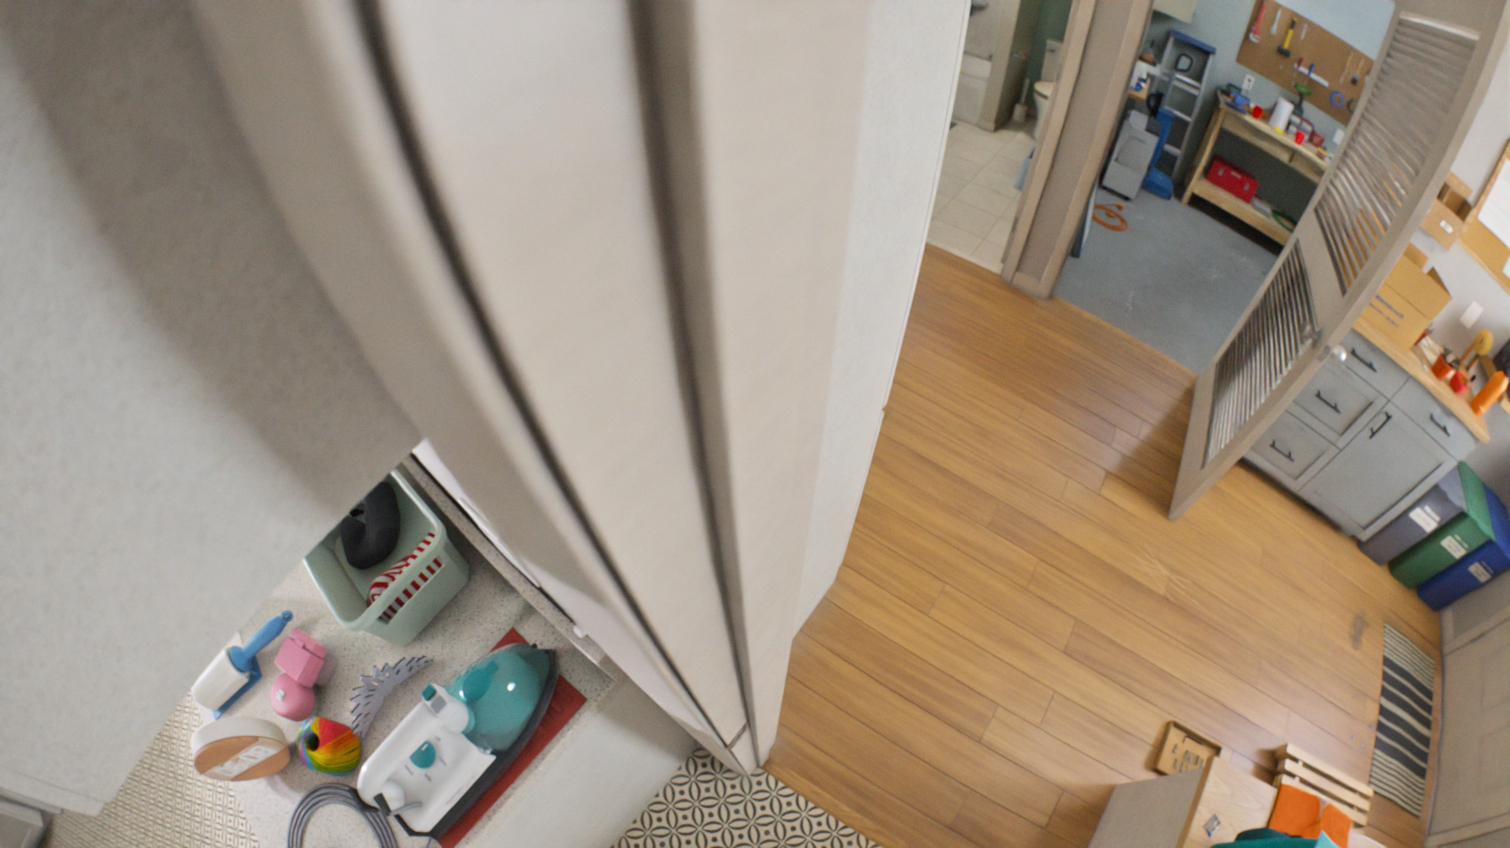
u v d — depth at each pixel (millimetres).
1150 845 882
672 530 168
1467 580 1106
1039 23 3421
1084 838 1145
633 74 73
